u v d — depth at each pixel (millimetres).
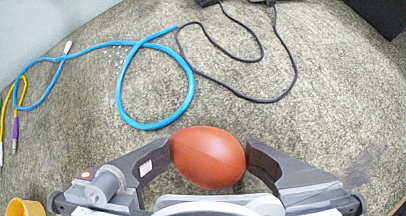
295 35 232
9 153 228
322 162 162
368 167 148
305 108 188
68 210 65
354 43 213
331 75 199
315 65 208
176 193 172
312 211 65
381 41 208
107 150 202
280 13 253
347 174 150
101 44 276
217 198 57
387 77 183
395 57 193
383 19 193
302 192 72
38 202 179
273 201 52
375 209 128
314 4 255
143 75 239
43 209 175
